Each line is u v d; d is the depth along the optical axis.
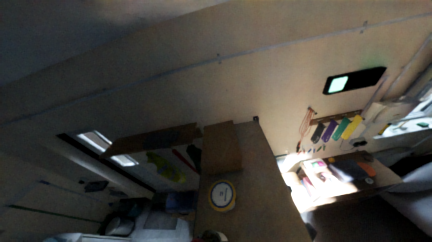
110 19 0.326
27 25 0.224
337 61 0.645
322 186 1.080
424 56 0.631
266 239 0.346
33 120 0.822
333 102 0.841
